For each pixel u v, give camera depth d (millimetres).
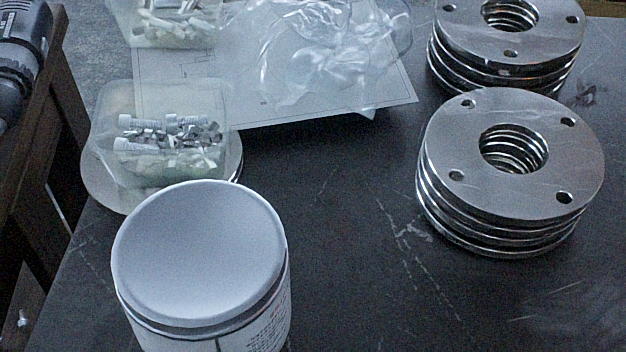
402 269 642
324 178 711
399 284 632
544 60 717
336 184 706
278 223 531
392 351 591
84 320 608
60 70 916
